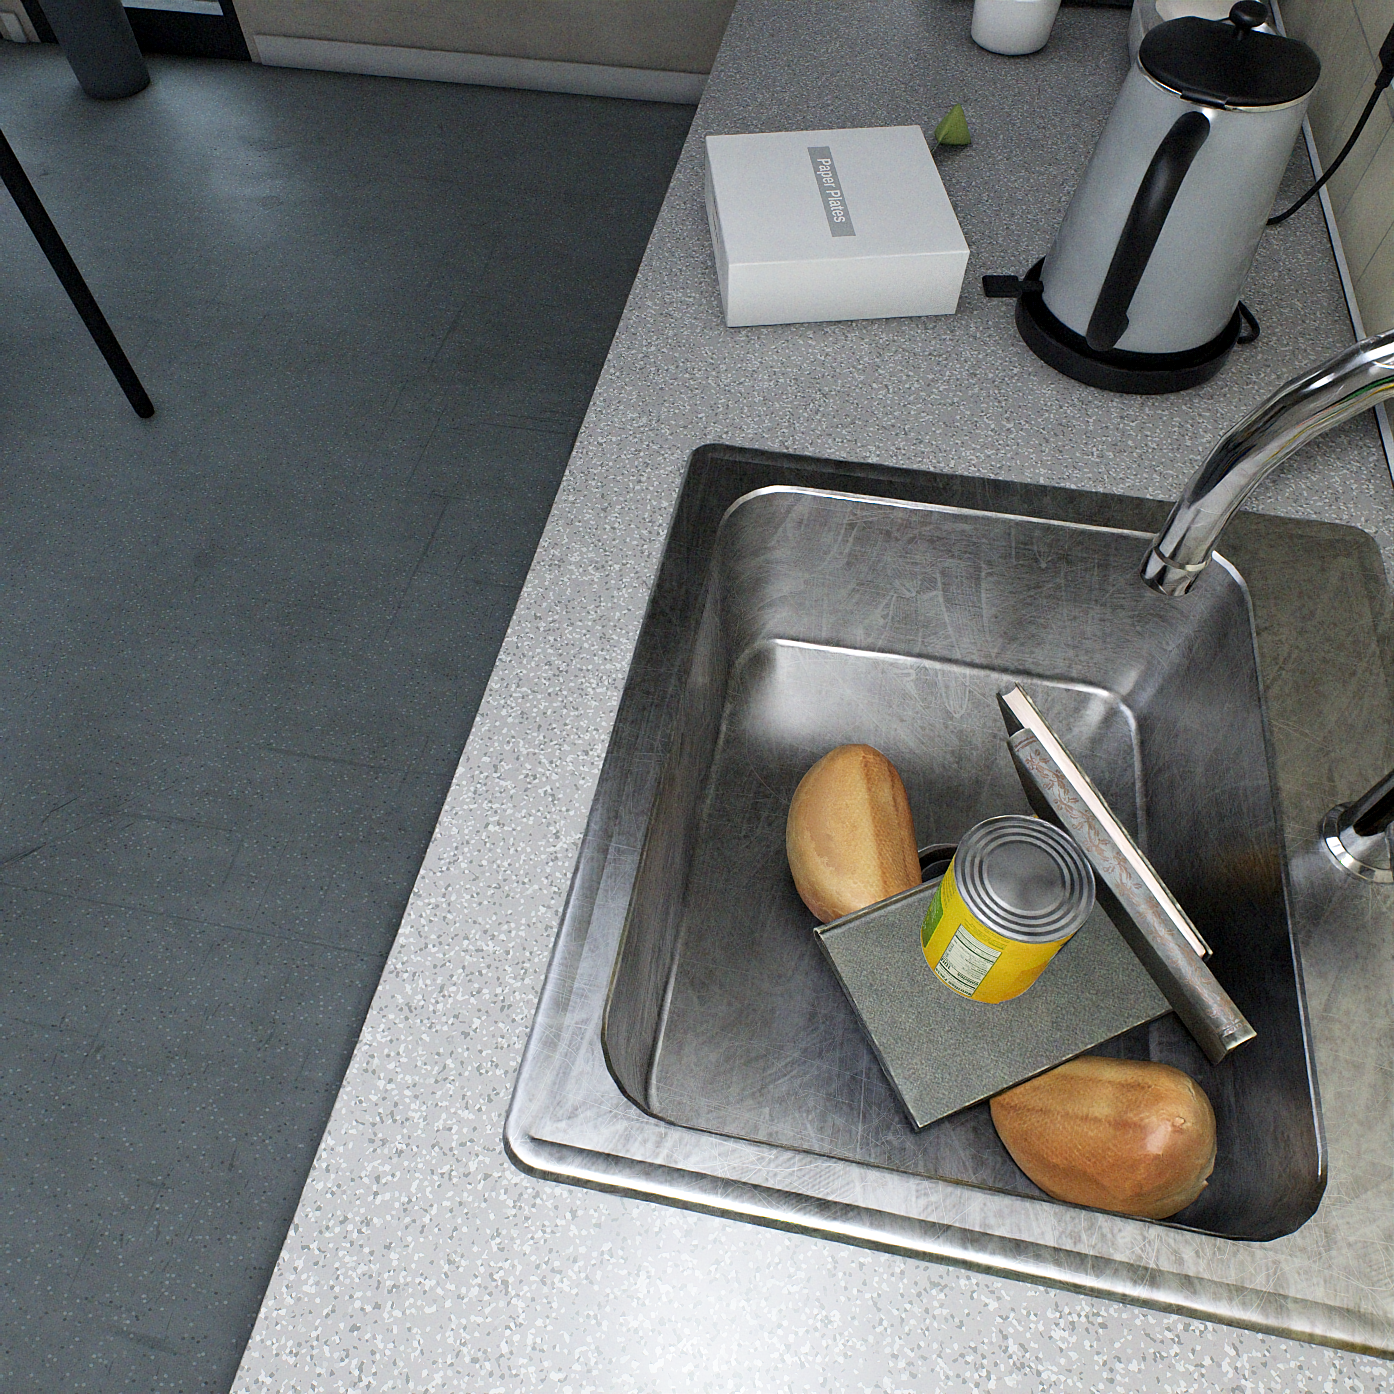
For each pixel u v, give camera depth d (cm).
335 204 261.1
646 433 81.7
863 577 83.8
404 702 177.2
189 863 160.8
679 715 67.3
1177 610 78.9
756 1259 49.8
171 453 211.5
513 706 67.5
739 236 86.1
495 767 65.0
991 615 84.4
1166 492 77.8
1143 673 84.3
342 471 208.3
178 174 269.3
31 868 160.5
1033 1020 61.9
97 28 276.1
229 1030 146.5
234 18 292.9
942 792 83.0
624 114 284.5
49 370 226.2
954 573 81.6
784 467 79.2
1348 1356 47.4
